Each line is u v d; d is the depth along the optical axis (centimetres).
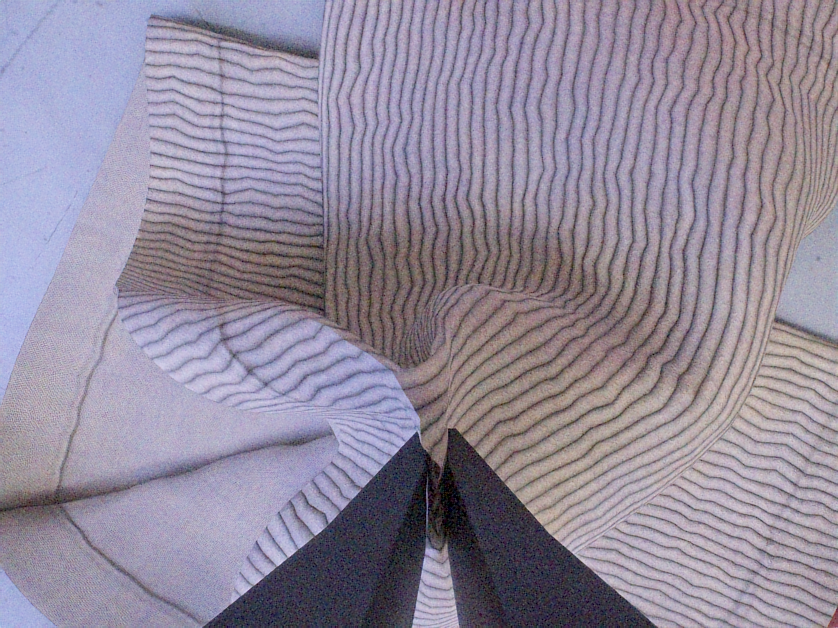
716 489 19.9
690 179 15.1
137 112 21.0
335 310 19.4
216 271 20.2
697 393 14.0
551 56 17.2
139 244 19.6
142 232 19.9
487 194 18.1
